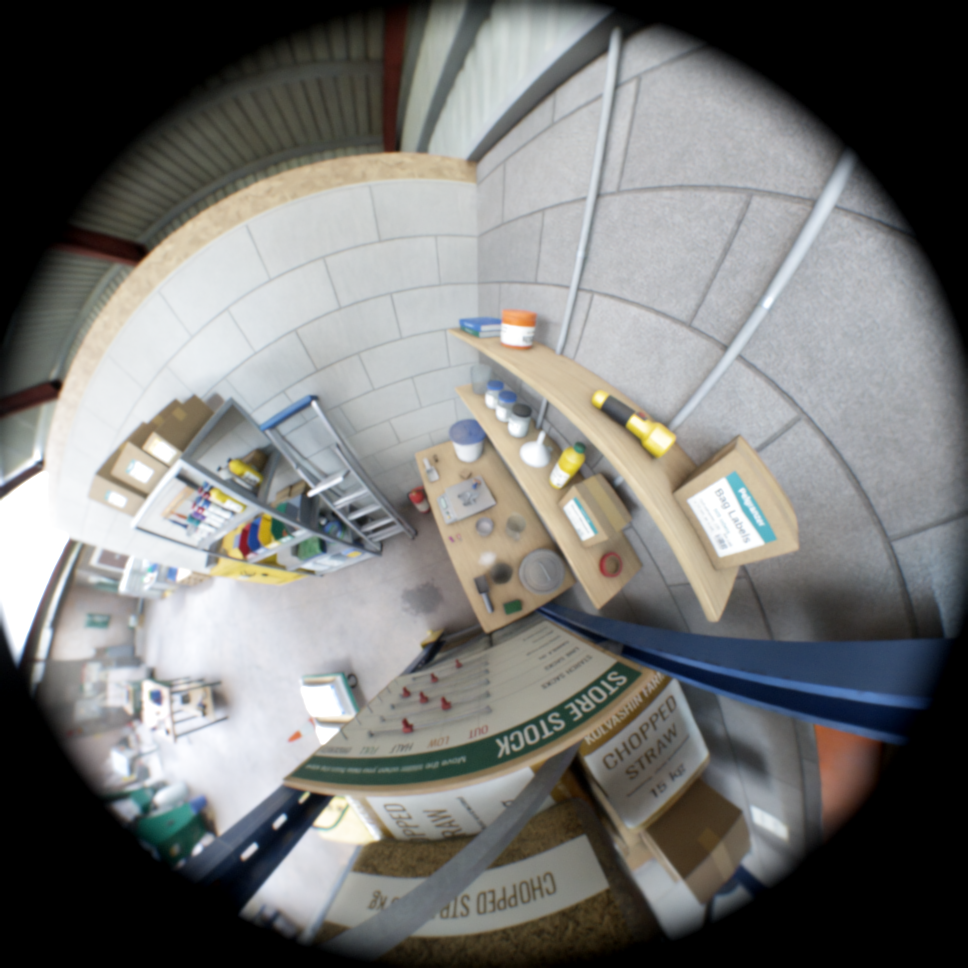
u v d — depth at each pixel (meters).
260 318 0.251
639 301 0.184
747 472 0.081
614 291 0.211
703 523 0.146
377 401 0.945
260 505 0.514
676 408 0.237
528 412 0.615
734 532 0.101
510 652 0.526
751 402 0.095
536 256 0.289
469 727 0.188
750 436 0.113
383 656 1.190
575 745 0.103
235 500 0.443
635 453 0.235
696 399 0.177
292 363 0.492
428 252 0.392
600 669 0.231
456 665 0.524
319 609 1.346
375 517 1.972
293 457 0.793
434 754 0.117
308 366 0.556
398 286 0.482
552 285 0.327
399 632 1.353
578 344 0.389
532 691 0.261
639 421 0.225
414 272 0.453
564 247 0.212
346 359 0.649
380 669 1.104
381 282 0.434
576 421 0.279
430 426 1.319
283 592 1.349
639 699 0.164
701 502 0.147
